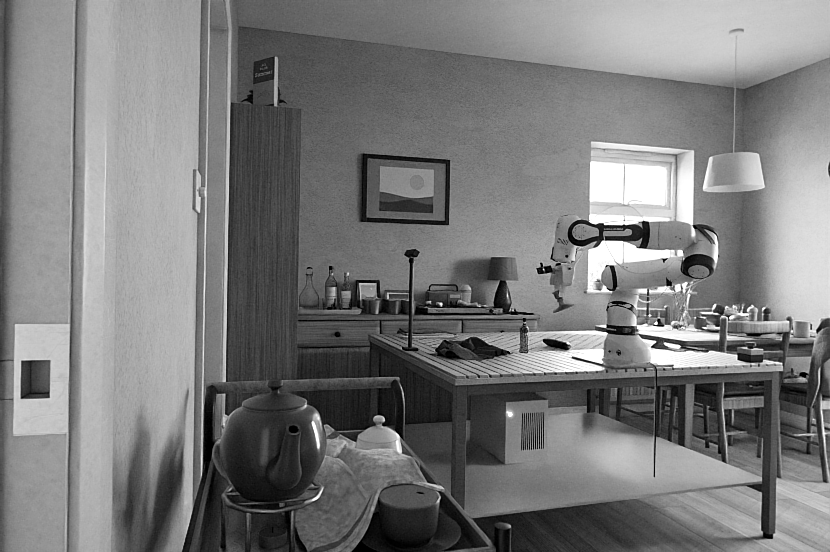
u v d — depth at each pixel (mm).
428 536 754
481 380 1969
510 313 3730
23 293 410
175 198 954
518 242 4177
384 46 3905
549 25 3565
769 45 3808
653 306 4482
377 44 3892
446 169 4002
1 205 405
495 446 2654
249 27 3674
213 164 2346
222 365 2367
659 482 2370
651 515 2595
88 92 429
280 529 784
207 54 1317
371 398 3141
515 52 4009
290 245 2528
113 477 560
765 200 4475
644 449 2819
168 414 917
